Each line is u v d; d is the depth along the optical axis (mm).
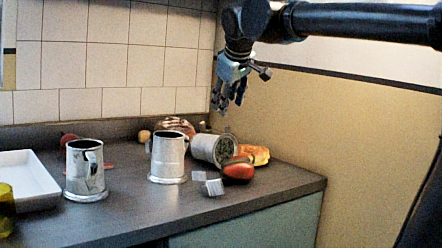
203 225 810
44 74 1058
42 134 1084
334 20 539
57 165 978
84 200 771
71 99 1138
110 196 824
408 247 453
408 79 906
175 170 943
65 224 669
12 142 1023
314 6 578
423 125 887
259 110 1321
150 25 1264
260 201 923
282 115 1242
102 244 647
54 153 1076
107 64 1194
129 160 1091
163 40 1315
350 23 515
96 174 766
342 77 1053
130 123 1292
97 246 640
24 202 674
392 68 936
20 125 1044
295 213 1054
